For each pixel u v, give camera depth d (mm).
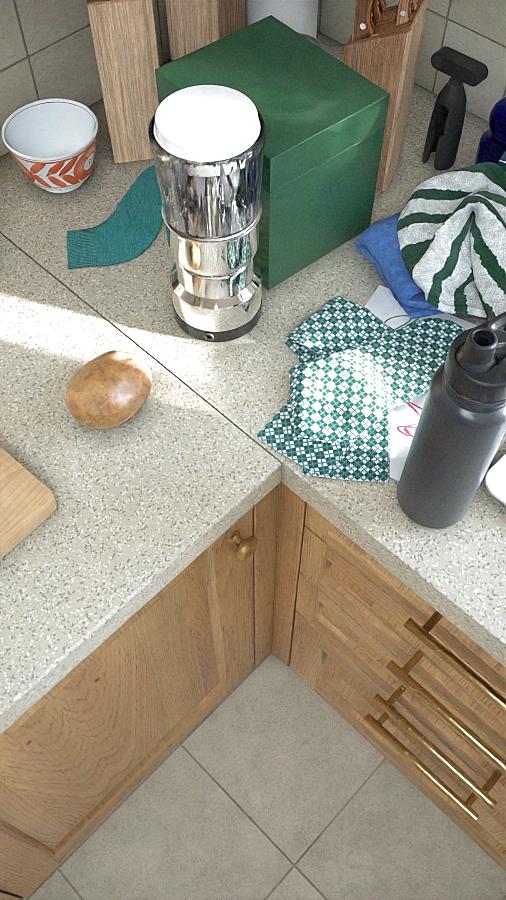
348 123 875
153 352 940
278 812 1519
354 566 995
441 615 885
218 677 1391
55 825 1195
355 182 958
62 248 1030
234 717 1612
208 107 757
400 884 1455
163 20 1187
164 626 1016
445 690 1033
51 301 983
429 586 792
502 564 797
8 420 890
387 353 929
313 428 868
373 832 1501
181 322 941
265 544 1108
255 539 982
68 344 947
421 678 1070
